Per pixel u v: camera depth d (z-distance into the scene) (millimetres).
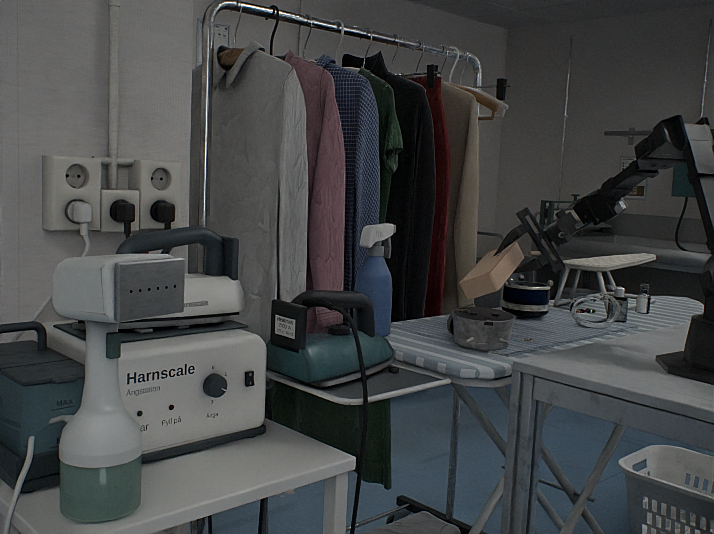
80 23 1253
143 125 1350
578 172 5721
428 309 2000
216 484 1012
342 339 1267
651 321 1813
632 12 5320
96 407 892
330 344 1236
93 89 1281
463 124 1982
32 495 953
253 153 1664
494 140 6163
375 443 1855
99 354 889
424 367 1354
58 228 1224
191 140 1847
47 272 1265
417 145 1862
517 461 1237
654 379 1146
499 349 1418
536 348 1457
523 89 6033
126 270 813
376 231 1482
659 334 1498
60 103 1246
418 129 1851
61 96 1246
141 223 1322
